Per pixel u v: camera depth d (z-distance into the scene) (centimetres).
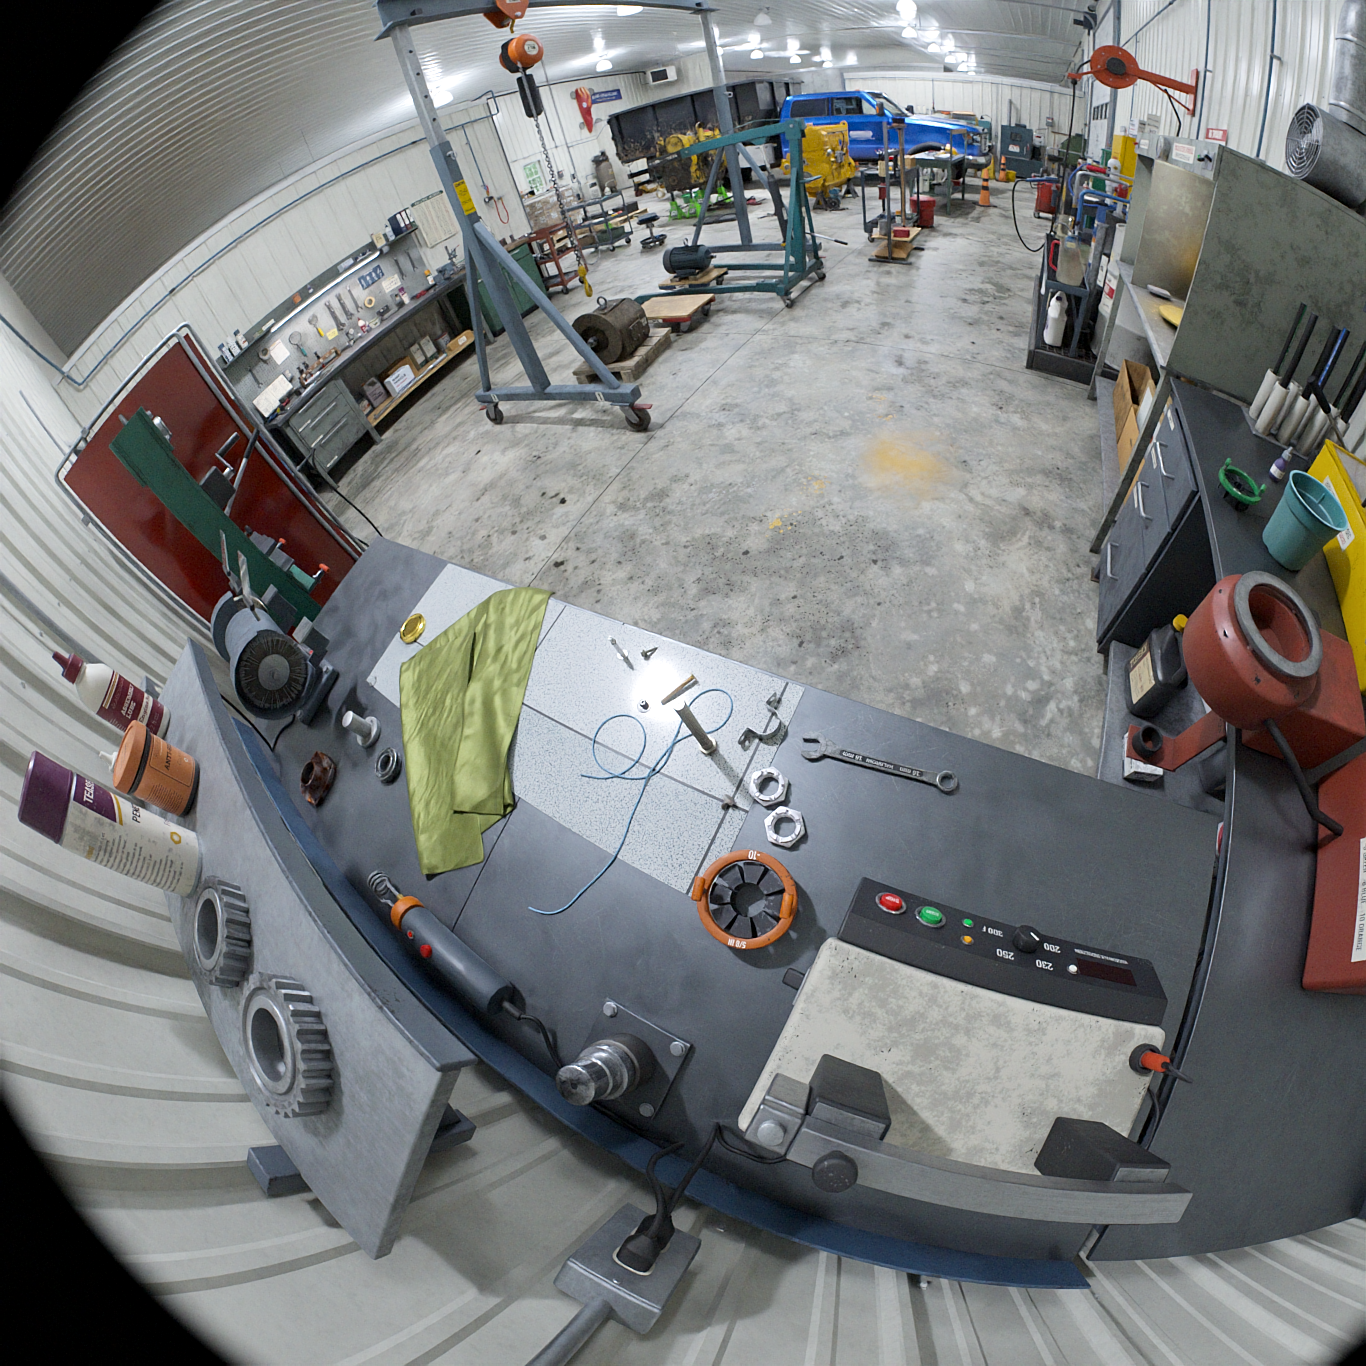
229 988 16.7
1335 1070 24.6
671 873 58.6
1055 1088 32.1
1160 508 111.1
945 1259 26.5
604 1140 36.7
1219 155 49.7
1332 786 44.1
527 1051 46.9
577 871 59.7
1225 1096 30.7
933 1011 38.7
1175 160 75.7
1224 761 103.8
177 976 16.6
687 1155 39.4
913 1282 25.3
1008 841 55.5
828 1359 12.7
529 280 193.9
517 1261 16.1
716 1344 13.3
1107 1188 16.7
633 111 622.4
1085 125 585.3
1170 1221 12.5
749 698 69.9
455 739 71.6
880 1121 24.5
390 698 78.5
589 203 497.7
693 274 362.0
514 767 68.4
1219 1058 34.1
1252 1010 35.9
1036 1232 27.7
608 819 63.0
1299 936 38.6
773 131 236.1
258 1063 12.6
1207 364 100.0
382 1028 17.0
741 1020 48.5
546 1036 46.9
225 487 72.0
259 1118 12.6
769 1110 24.2
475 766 68.4
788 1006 48.9
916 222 447.5
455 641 82.6
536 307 460.2
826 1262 28.2
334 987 18.0
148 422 43.8
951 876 54.5
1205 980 40.6
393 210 279.0
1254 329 81.9
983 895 52.7
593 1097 33.6
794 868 57.5
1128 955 45.1
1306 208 44.1
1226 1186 22.2
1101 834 53.6
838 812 60.4
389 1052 16.2
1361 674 52.9
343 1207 9.4
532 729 71.4
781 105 625.6
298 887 21.2
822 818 60.3
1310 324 59.2
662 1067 45.0
